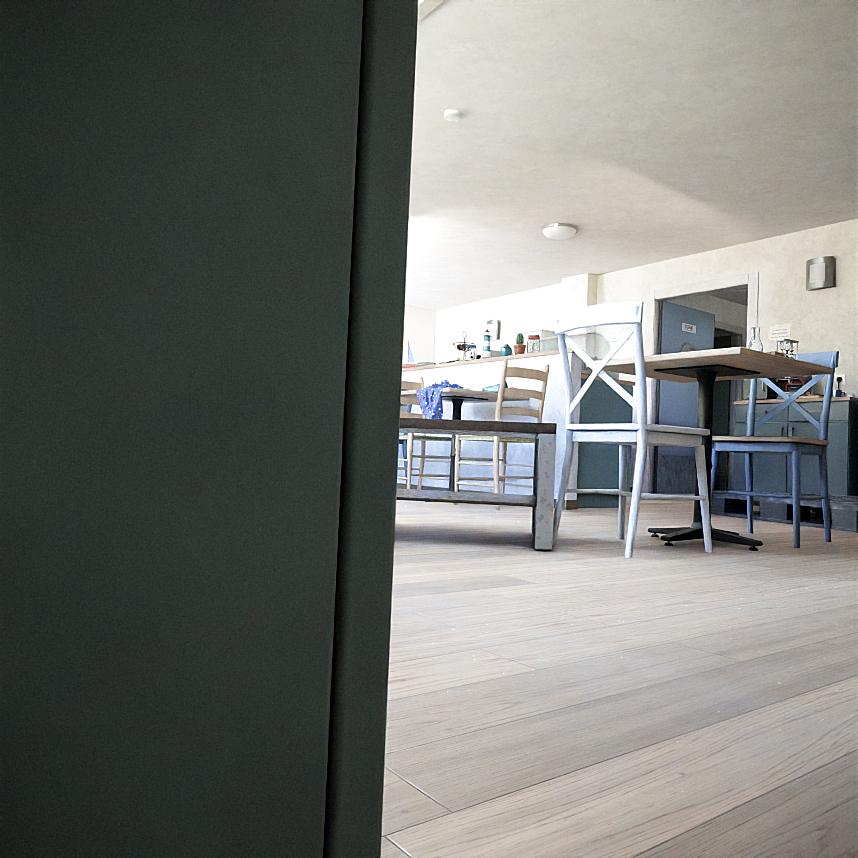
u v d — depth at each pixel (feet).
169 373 0.507
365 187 0.614
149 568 0.499
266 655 0.551
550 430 8.207
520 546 8.556
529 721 2.870
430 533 9.547
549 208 20.174
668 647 4.125
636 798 2.250
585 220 21.051
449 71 13.199
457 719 2.858
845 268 20.108
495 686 3.290
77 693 0.471
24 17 0.454
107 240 0.483
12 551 0.449
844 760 2.616
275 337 0.556
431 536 9.203
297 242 0.567
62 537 0.466
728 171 17.129
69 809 0.468
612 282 26.606
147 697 0.498
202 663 0.521
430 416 15.122
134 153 0.493
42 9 0.460
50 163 0.462
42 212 0.460
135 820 0.493
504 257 25.306
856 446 18.517
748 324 22.251
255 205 0.546
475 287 29.986
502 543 8.778
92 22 0.478
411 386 18.295
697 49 12.165
